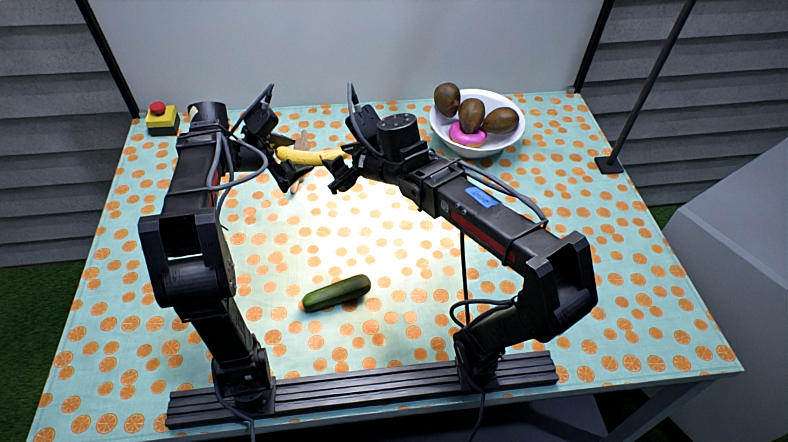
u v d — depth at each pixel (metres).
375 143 0.808
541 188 1.289
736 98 1.952
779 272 1.192
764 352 1.279
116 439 0.876
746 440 1.452
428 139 1.400
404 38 1.354
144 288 1.071
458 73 1.462
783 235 1.265
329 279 1.096
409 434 1.512
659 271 1.131
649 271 1.131
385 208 1.232
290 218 1.204
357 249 1.150
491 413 1.558
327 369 0.965
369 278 1.100
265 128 0.838
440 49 1.393
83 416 0.899
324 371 0.962
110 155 1.749
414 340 1.008
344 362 0.975
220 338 0.694
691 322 1.050
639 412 1.278
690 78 1.847
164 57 1.312
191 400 0.891
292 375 0.956
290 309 1.046
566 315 0.590
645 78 1.817
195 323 0.648
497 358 0.876
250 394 0.839
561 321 0.587
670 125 2.021
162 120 1.341
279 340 1.001
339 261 1.127
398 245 1.160
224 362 0.754
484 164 1.341
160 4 1.206
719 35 1.709
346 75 1.421
